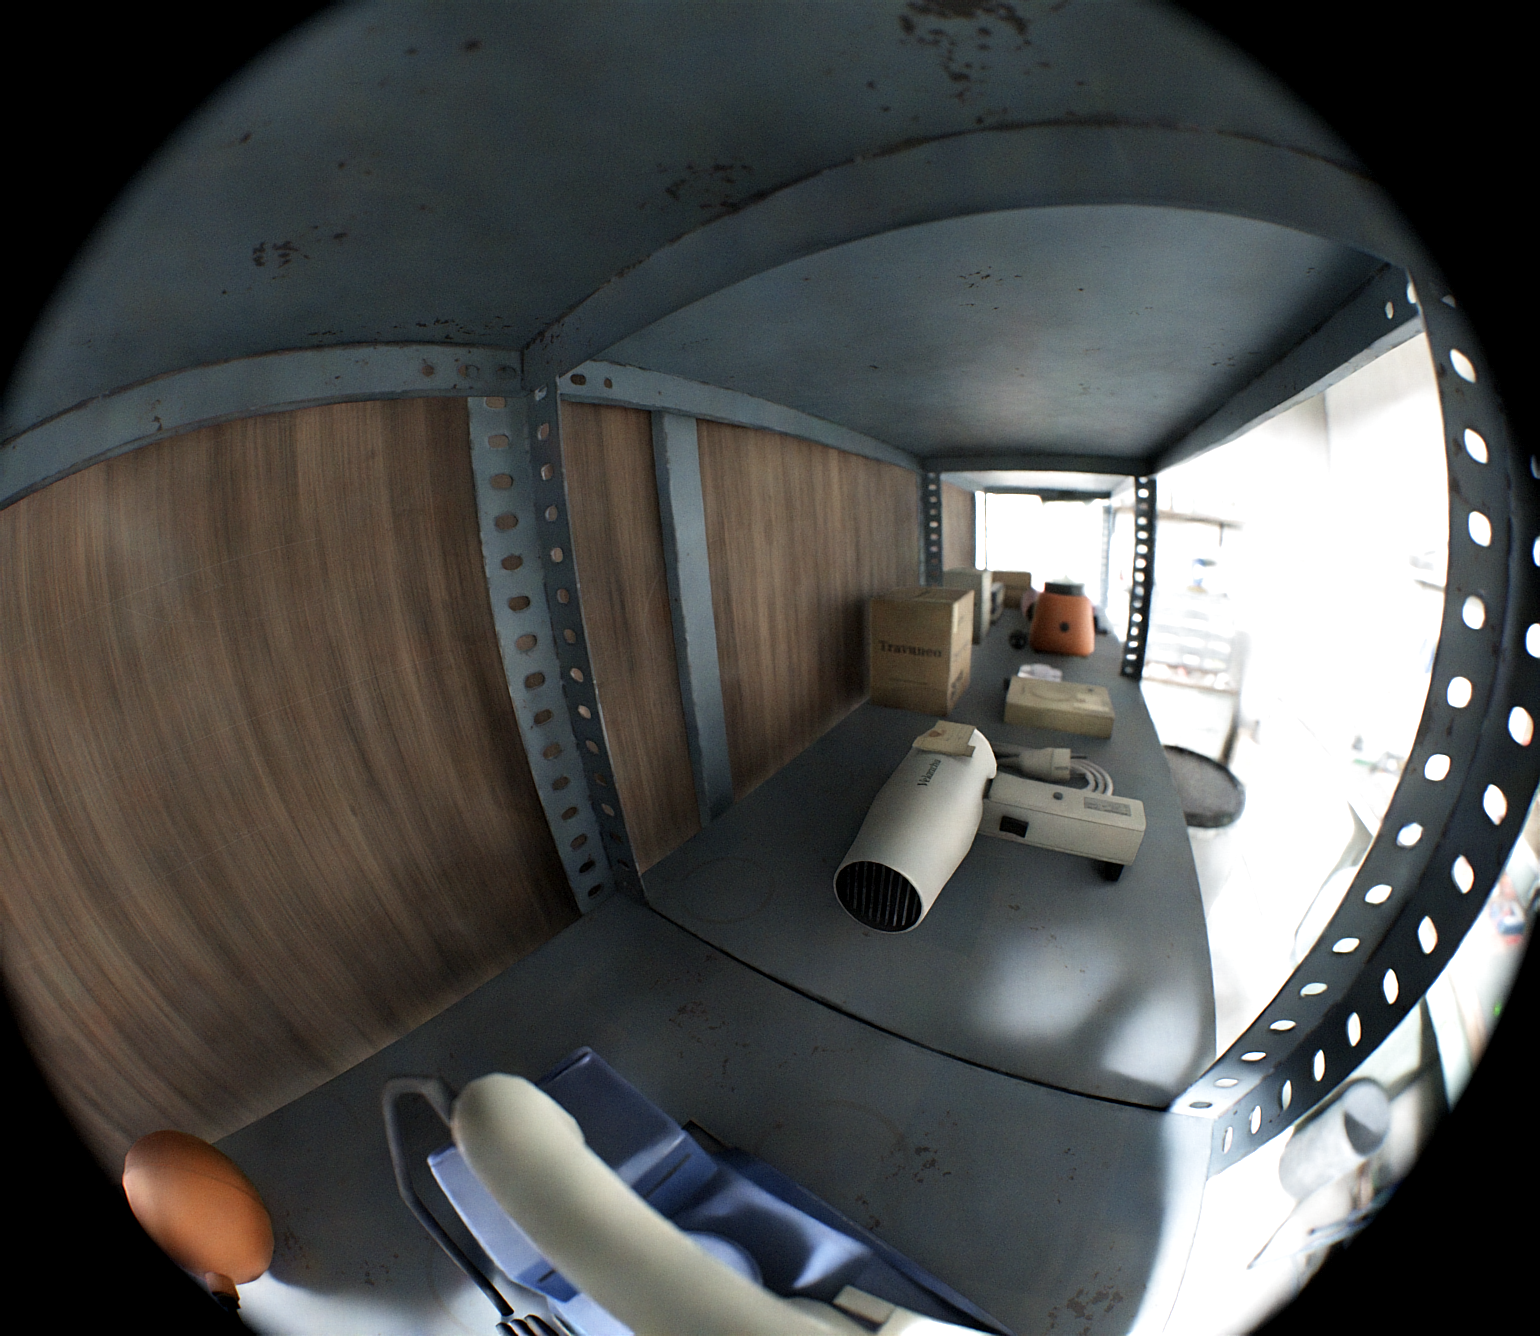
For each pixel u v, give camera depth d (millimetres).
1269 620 1685
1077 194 59
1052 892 293
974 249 136
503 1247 58
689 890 347
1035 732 544
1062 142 51
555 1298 51
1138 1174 90
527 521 251
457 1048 199
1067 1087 153
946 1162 135
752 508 484
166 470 91
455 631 260
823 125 71
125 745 90
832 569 649
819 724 682
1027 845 350
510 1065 195
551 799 293
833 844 390
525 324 186
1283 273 54
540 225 107
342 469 180
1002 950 255
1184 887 254
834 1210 107
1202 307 115
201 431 102
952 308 200
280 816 173
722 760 478
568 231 116
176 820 116
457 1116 71
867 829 299
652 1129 108
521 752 311
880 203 92
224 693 144
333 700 200
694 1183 102
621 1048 215
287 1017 157
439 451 226
